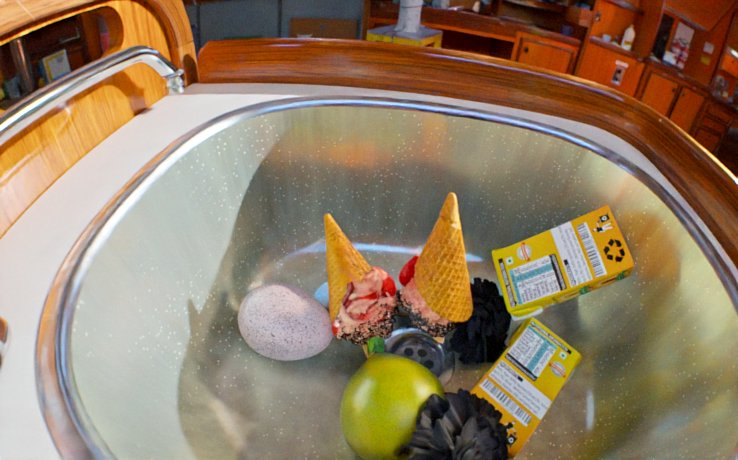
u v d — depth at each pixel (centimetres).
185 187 19.1
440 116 25.6
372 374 18.0
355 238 33.0
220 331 23.2
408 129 26.5
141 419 10.6
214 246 23.2
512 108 27.7
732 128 189.9
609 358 21.9
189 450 13.0
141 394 12.2
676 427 11.8
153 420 11.7
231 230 25.2
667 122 21.1
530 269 23.2
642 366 18.2
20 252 10.5
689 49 189.3
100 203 13.8
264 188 26.9
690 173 18.3
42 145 13.5
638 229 21.3
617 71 190.3
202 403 18.4
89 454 5.6
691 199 18.2
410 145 27.4
